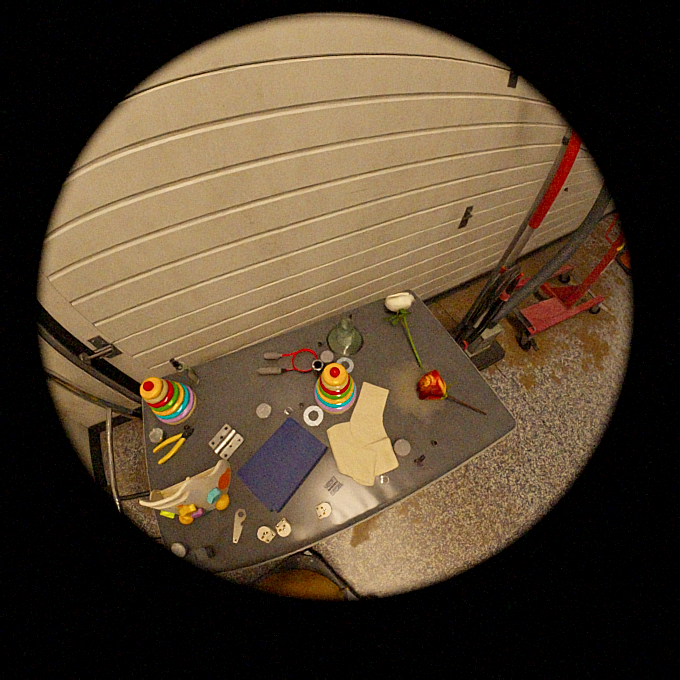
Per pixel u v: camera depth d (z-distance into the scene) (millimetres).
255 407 715
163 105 411
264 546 512
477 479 1007
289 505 568
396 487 590
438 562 820
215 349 1002
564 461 1009
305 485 596
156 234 589
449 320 1518
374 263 1071
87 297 602
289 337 858
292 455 620
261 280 854
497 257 1632
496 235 1400
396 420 690
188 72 389
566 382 1252
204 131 482
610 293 1639
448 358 802
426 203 947
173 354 910
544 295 1630
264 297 919
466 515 924
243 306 903
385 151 709
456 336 1078
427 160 803
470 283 1698
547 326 1302
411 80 581
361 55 497
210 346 975
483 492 973
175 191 539
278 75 464
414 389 742
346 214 816
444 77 605
